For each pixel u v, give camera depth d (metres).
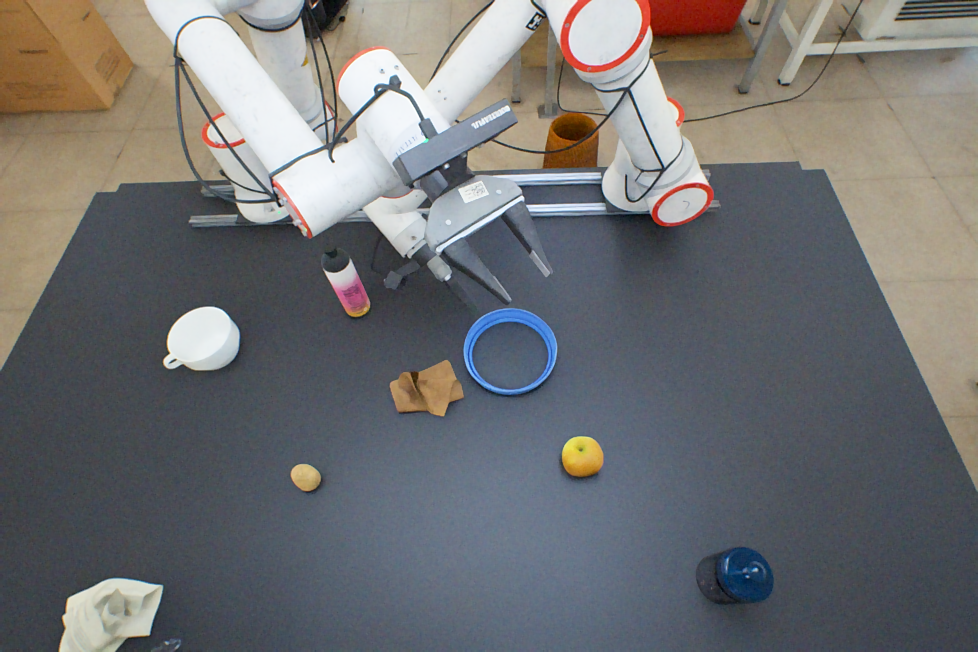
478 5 3.231
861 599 0.798
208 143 1.051
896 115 2.555
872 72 2.731
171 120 2.786
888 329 1.031
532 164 2.490
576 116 2.291
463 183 0.559
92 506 0.923
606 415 0.967
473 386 1.009
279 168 0.619
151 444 0.977
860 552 0.831
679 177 0.925
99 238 1.250
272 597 0.836
